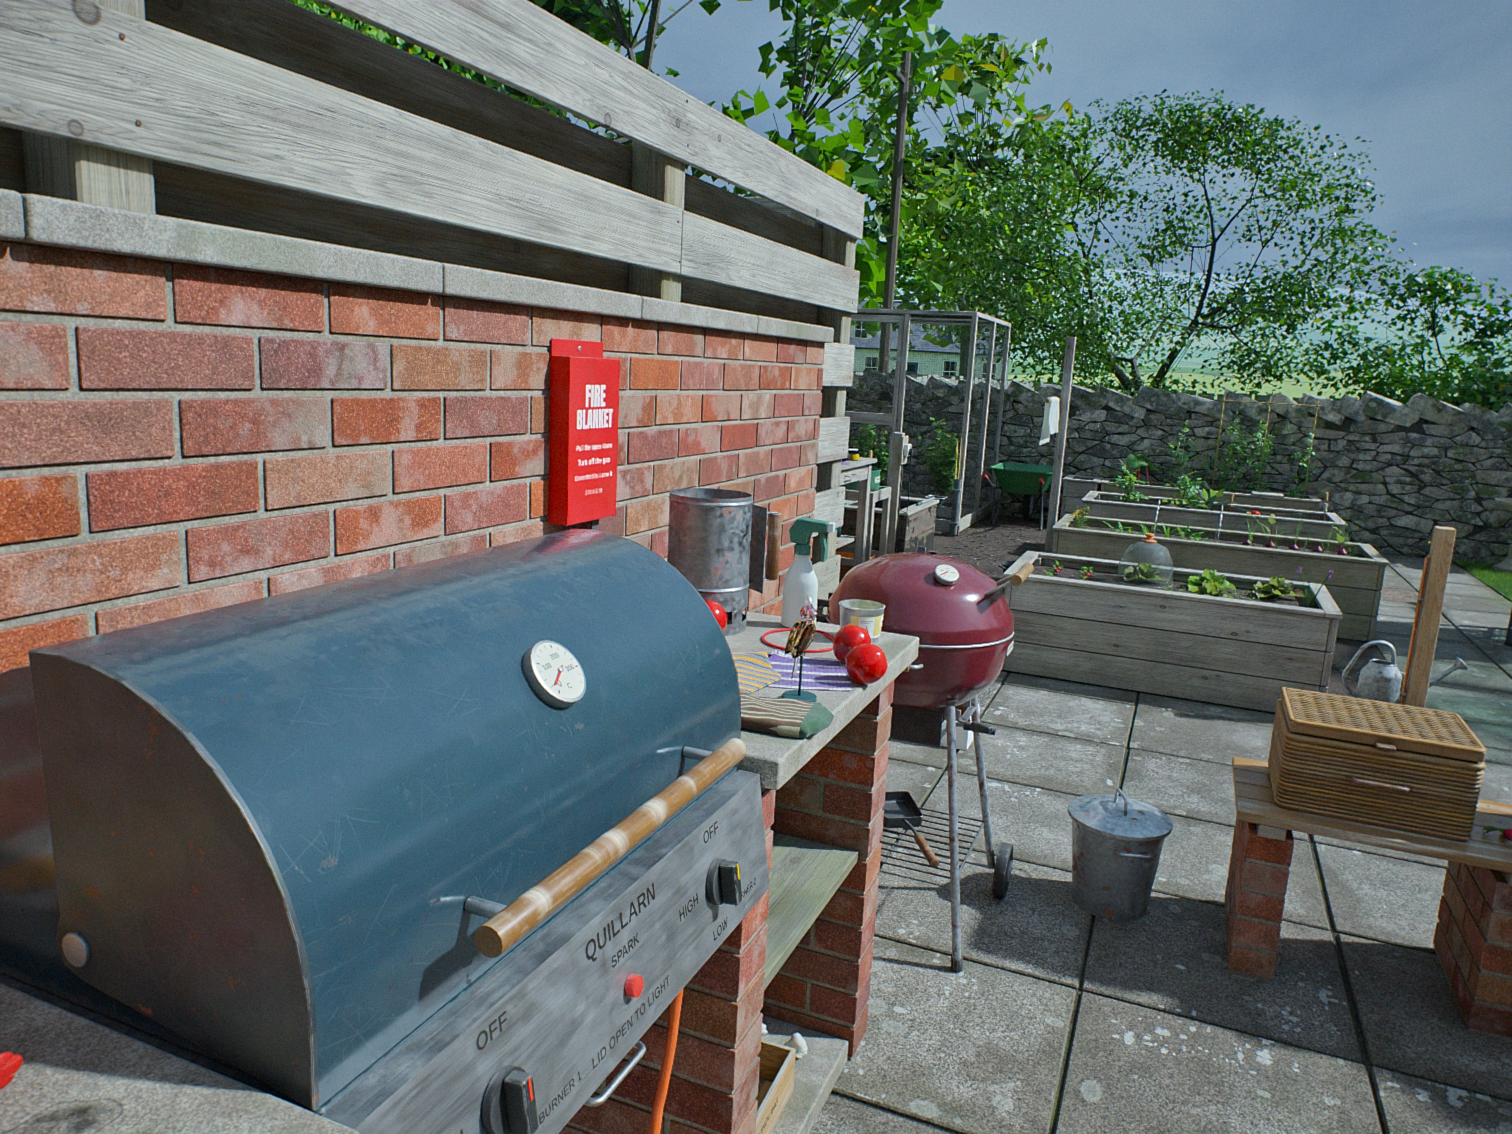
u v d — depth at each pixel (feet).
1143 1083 7.030
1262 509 28.031
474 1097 2.761
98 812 2.520
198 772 2.358
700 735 4.181
